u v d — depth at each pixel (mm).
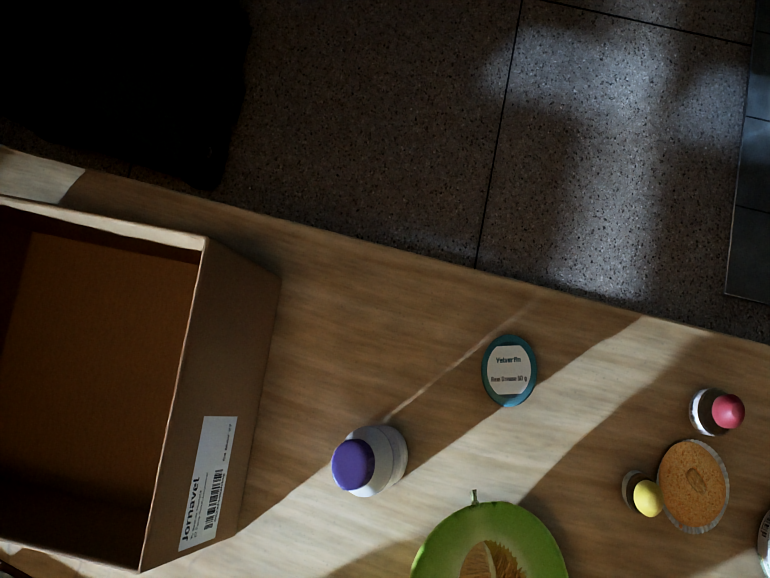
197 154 1466
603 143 1543
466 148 1556
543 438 595
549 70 1580
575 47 1587
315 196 1551
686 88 1558
